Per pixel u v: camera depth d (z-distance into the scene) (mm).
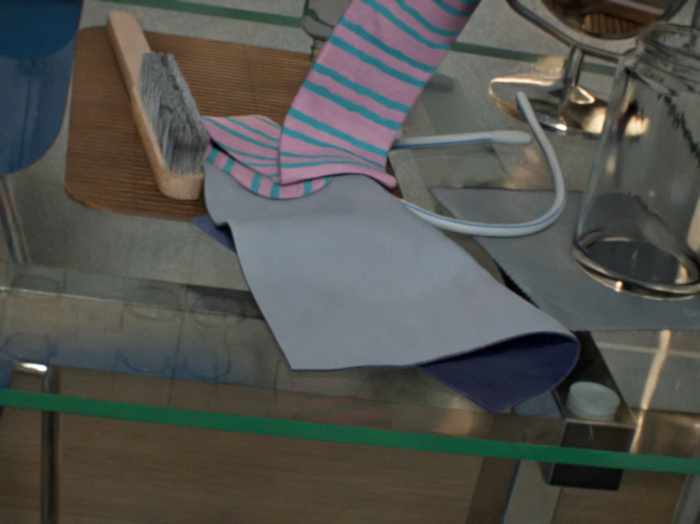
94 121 999
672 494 2223
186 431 2130
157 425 2129
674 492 2229
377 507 2058
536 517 913
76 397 717
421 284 866
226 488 2030
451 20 940
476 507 961
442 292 861
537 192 1042
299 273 853
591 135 1154
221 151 989
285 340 796
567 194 1050
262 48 1186
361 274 863
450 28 946
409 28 951
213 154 982
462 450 755
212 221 895
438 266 873
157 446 2084
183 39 1171
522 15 1208
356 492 2080
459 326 824
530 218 1001
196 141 907
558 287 919
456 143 1084
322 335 807
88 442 2059
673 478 2263
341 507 2042
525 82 1206
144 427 2118
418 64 969
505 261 936
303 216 880
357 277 861
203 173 926
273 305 826
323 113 976
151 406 724
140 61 1074
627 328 888
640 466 773
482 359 820
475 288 854
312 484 2077
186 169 927
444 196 1005
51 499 1439
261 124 1019
